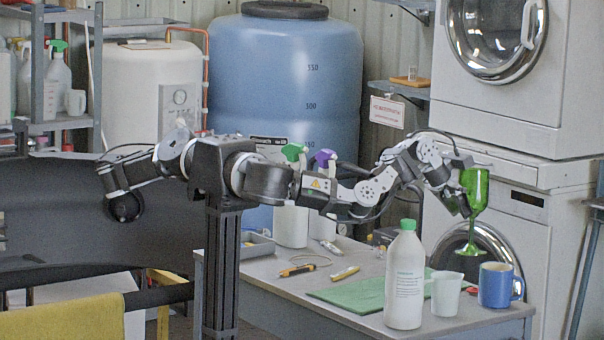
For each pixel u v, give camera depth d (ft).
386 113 18.998
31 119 17.770
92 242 13.857
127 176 11.522
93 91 18.692
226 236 11.028
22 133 13.212
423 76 19.561
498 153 15.951
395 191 10.976
